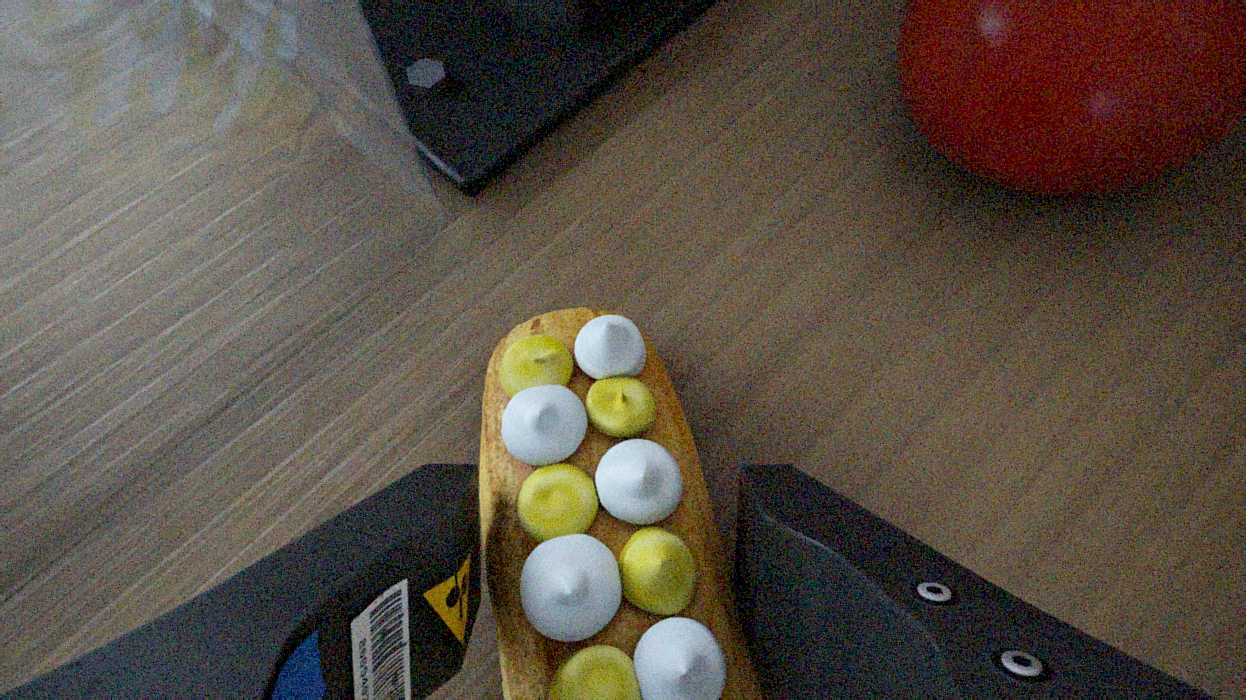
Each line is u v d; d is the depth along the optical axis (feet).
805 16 0.677
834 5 0.683
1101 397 0.521
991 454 0.504
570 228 0.584
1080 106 0.470
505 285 0.563
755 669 0.385
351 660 0.308
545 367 0.434
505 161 0.597
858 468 0.501
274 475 0.503
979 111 0.507
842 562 0.326
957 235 0.578
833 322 0.547
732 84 0.645
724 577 0.423
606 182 0.602
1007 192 0.594
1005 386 0.525
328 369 0.535
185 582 0.475
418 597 0.347
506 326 0.549
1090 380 0.526
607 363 0.434
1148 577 0.470
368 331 0.548
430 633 0.358
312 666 0.280
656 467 0.396
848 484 0.497
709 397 0.523
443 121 0.605
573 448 0.411
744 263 0.569
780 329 0.545
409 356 0.539
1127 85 0.455
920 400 0.521
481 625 0.462
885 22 0.673
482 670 0.451
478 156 0.590
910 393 0.523
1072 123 0.478
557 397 0.416
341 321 0.552
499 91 0.618
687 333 0.545
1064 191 0.530
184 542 0.485
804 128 0.623
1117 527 0.483
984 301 0.553
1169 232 0.577
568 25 0.637
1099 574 0.471
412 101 0.614
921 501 0.491
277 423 0.519
